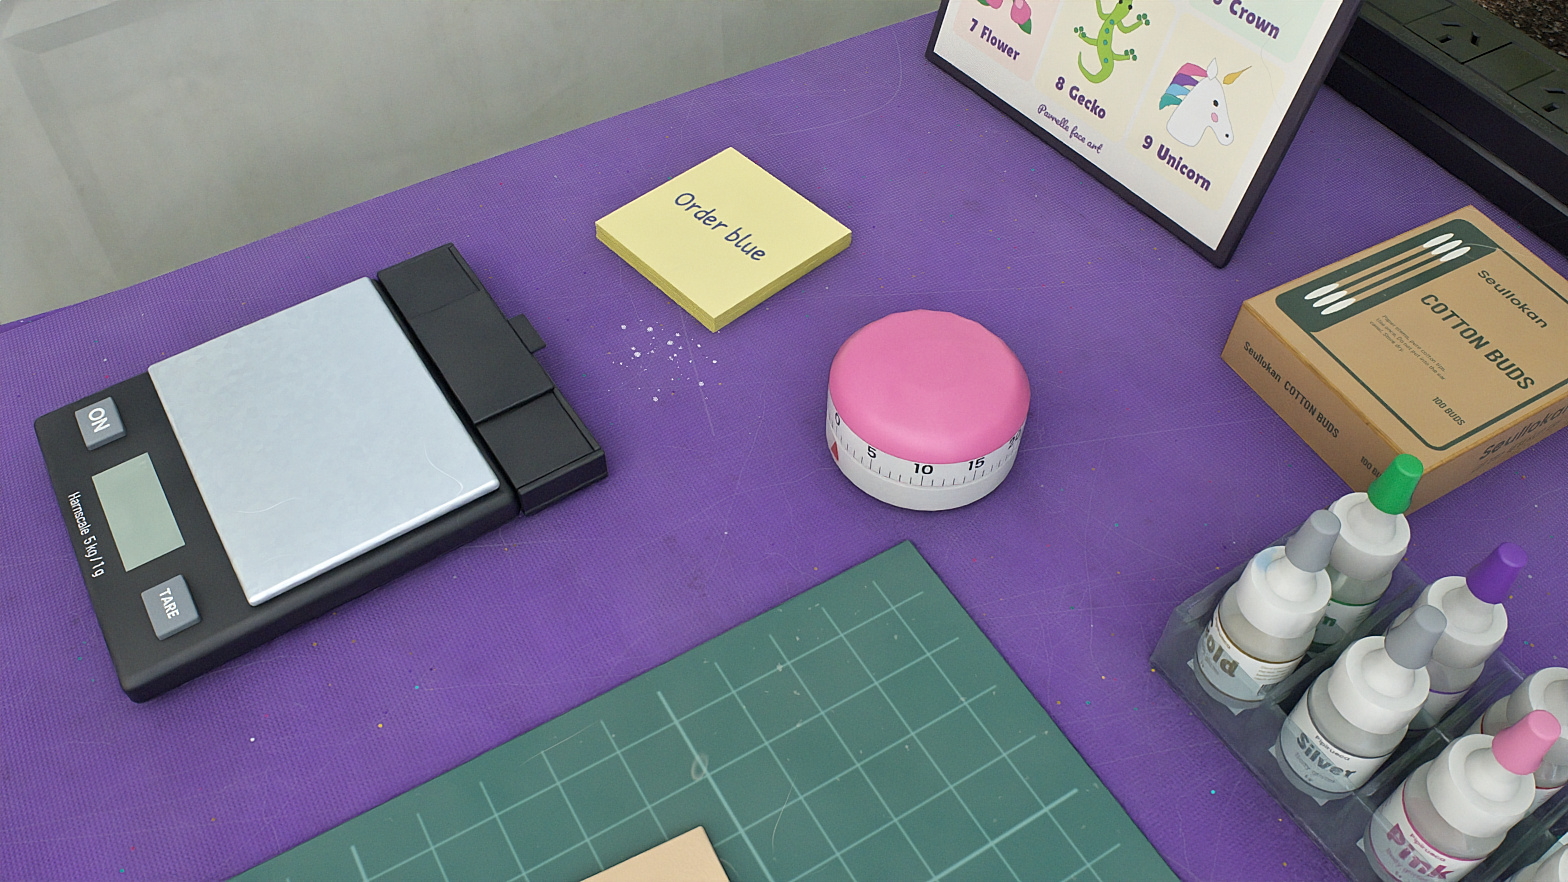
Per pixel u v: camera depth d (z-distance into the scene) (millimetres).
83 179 653
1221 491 444
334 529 400
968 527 432
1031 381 477
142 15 614
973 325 442
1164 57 511
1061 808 363
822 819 359
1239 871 353
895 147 570
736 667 391
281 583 386
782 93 596
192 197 698
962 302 505
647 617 406
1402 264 480
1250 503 441
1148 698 390
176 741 373
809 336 490
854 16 877
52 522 425
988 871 350
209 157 688
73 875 344
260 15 649
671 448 452
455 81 741
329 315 463
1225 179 504
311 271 510
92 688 384
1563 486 448
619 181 551
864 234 530
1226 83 492
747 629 401
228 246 733
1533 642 404
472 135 775
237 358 448
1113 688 392
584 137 571
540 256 518
